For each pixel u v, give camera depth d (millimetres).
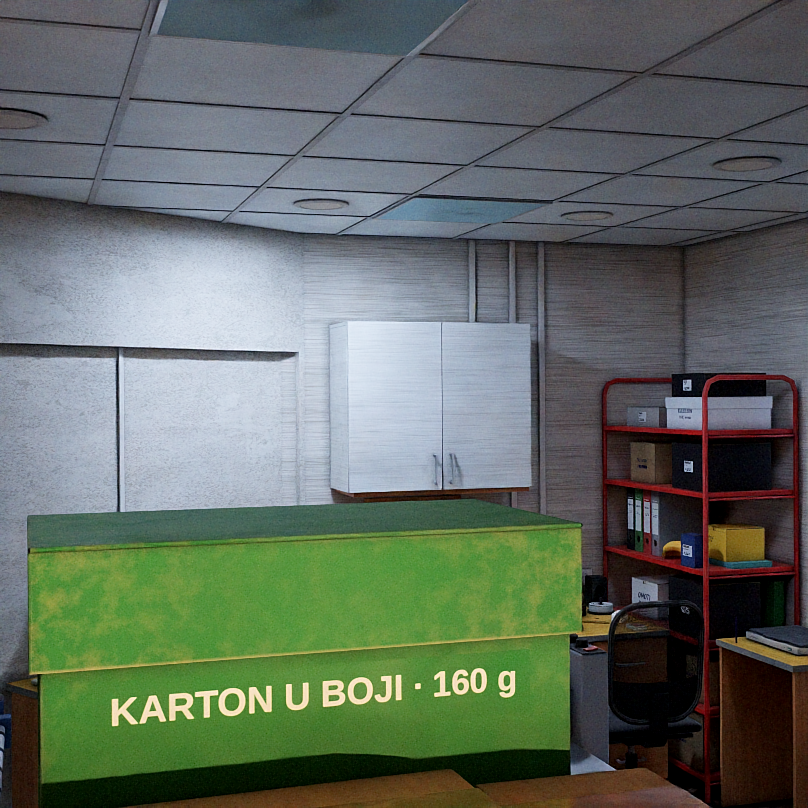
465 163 3990
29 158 3858
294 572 520
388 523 563
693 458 5407
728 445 5337
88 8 2371
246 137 3564
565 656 565
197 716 510
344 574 526
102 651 495
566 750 565
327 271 5719
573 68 2816
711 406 5314
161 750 506
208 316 5233
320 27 2467
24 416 4610
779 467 5531
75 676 496
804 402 5350
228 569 511
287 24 2446
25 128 3370
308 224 5392
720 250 5985
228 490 5397
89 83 2938
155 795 506
